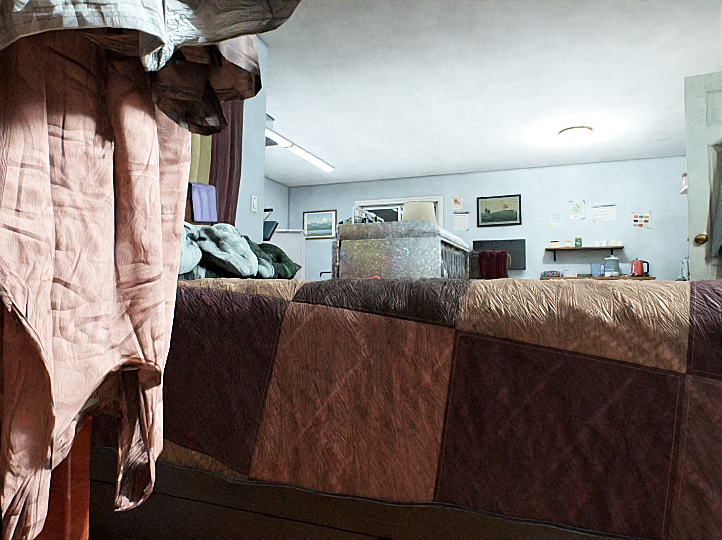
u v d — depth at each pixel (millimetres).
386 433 748
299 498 851
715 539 577
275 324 854
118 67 395
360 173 7511
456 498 719
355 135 5754
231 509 899
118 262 397
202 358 891
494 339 719
